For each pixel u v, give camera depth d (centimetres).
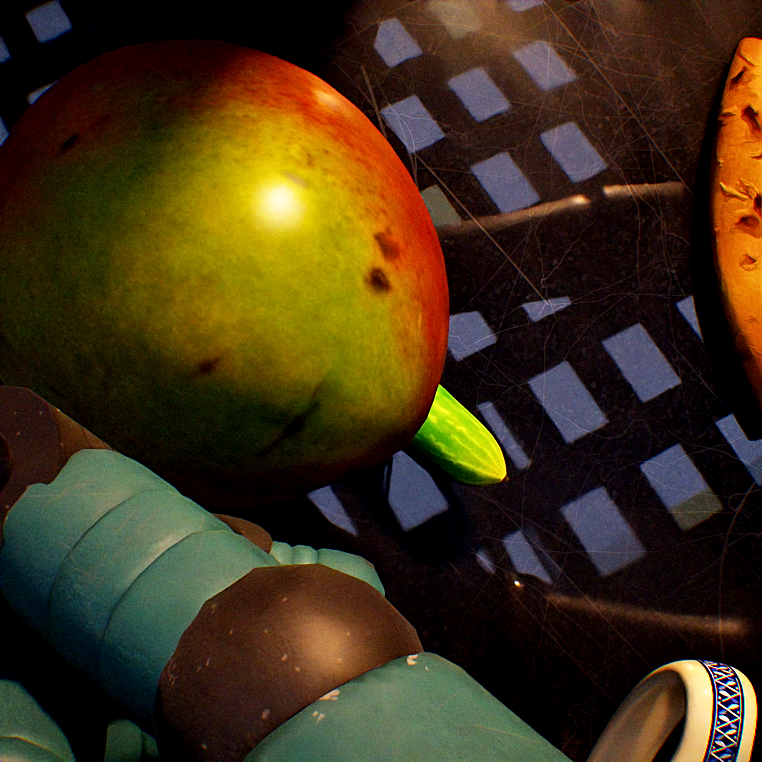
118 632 7.6
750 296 29.4
